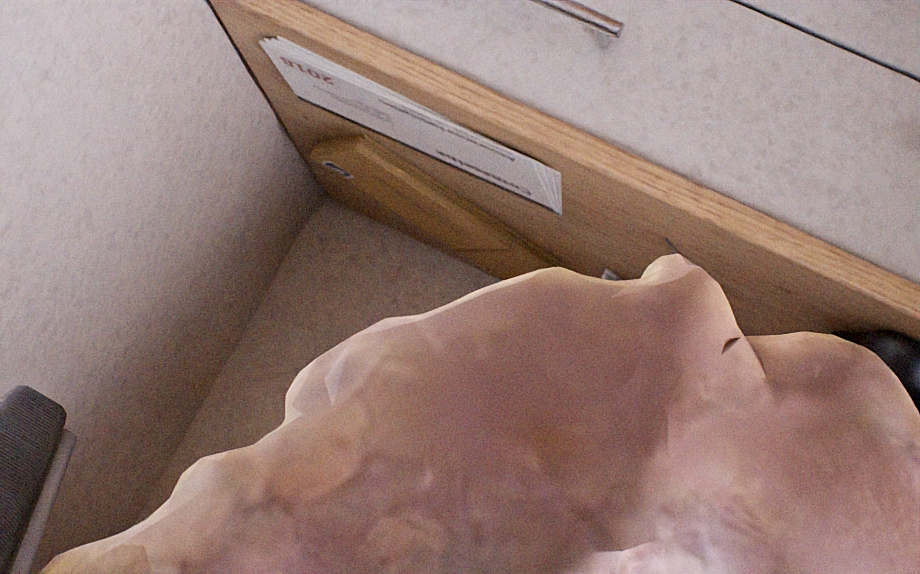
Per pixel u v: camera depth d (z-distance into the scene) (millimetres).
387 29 1246
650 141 1202
